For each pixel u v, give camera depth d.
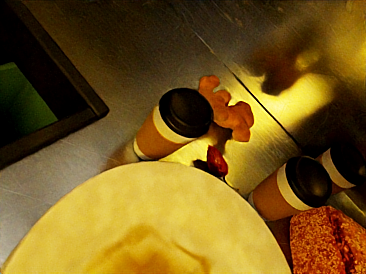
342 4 0.531
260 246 0.381
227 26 0.646
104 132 0.435
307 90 0.596
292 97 0.614
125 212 0.333
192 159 0.481
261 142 0.581
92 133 0.425
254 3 0.606
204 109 0.408
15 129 0.886
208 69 0.635
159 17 0.660
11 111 0.859
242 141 0.515
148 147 0.413
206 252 0.358
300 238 0.460
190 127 0.376
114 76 0.504
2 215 0.321
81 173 0.385
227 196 0.398
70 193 0.306
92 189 0.321
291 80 0.606
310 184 0.423
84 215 0.306
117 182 0.339
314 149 0.617
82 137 0.414
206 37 0.676
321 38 0.561
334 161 0.497
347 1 0.526
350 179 0.486
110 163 0.412
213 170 0.474
